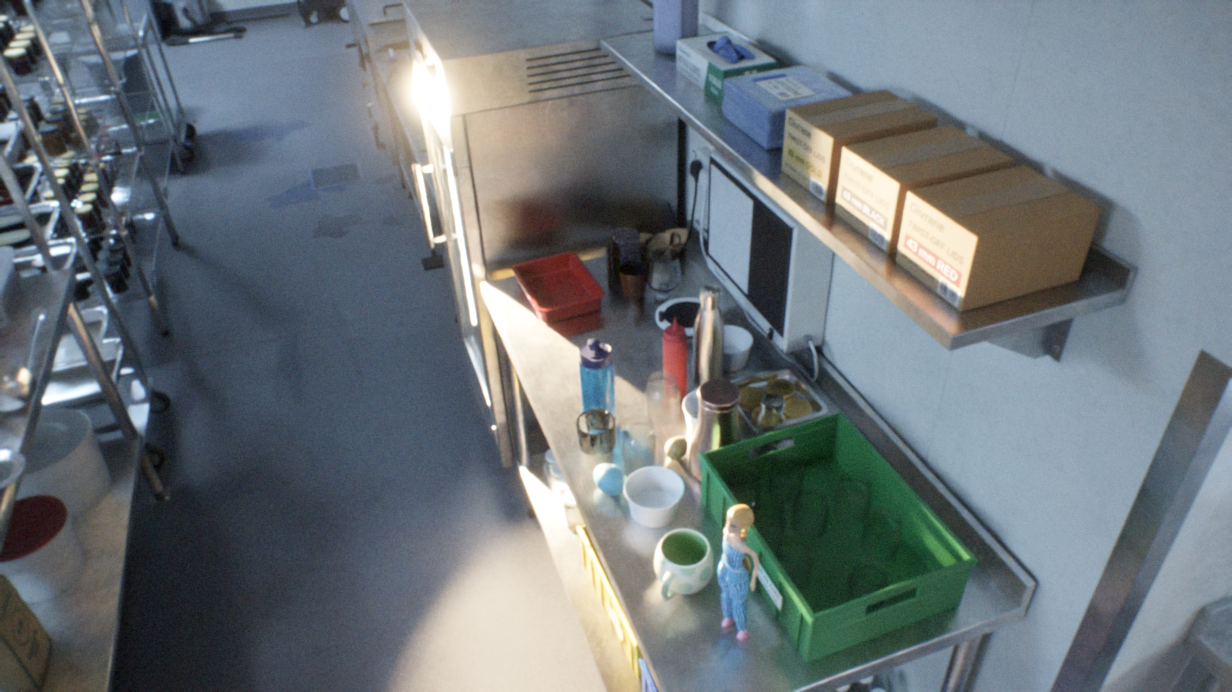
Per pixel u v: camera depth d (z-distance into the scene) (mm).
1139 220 1114
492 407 2755
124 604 2686
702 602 1520
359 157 5368
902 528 1599
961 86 1367
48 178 2845
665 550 1565
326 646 2533
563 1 2478
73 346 3012
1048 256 1120
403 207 4792
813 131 1356
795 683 1387
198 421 3382
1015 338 1266
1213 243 1025
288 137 5678
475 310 2582
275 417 3382
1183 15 996
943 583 1430
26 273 2872
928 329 1123
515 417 2643
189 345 3804
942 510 1632
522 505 2950
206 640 2567
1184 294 1077
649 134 2392
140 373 3321
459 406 3388
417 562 2770
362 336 3803
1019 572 1470
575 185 2401
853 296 1815
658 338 2161
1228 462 1162
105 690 2142
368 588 2696
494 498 2982
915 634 1450
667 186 2502
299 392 3501
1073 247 1127
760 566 1492
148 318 3993
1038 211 1101
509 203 2363
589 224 2484
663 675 1409
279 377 3589
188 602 2682
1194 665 1535
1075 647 1412
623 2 2442
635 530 1660
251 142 5636
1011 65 1257
